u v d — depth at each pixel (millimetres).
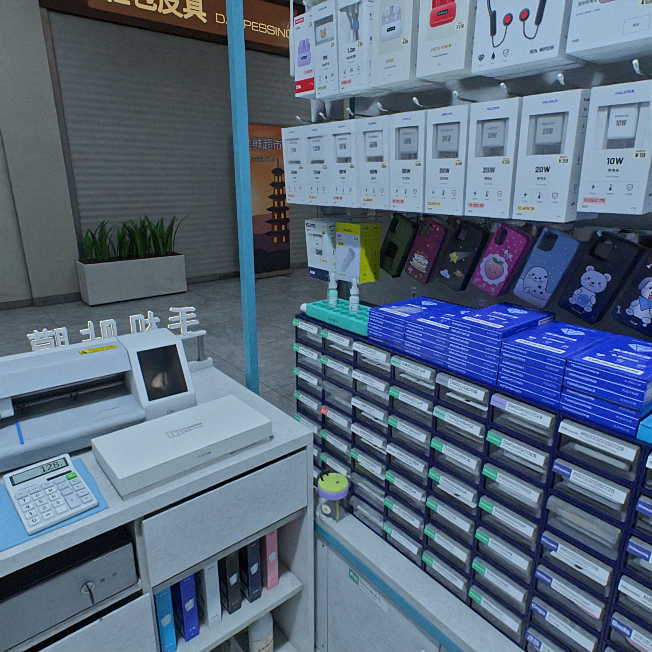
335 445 1196
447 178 889
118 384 1140
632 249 813
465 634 909
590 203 718
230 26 1111
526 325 850
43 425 989
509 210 811
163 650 1048
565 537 771
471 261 1058
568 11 710
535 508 831
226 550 1046
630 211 680
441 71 872
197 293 5753
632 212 679
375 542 1132
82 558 850
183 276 5704
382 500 1130
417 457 1029
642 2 628
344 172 1099
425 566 1050
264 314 4896
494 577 883
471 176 850
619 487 712
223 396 1276
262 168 6226
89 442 1024
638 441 660
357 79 1022
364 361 1110
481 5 795
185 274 5716
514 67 793
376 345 1031
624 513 718
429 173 918
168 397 1100
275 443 1054
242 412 1083
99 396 1117
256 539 1148
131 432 998
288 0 6153
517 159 790
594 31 675
